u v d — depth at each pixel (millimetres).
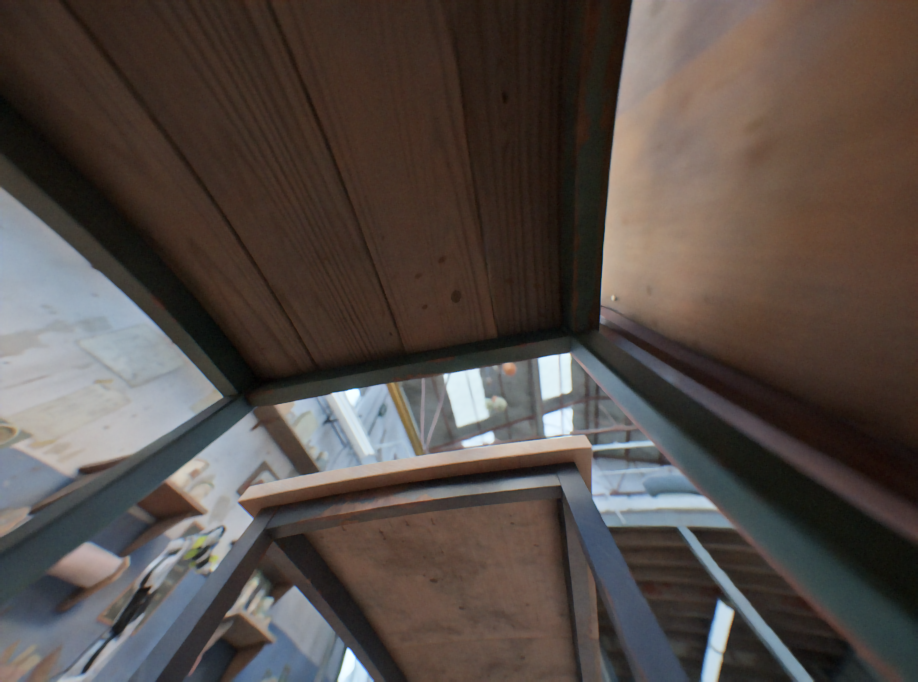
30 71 281
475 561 628
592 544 357
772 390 217
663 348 292
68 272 1692
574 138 259
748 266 212
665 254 284
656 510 3142
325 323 392
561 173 299
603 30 224
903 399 165
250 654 2182
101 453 1669
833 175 169
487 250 339
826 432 182
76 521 264
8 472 1453
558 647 810
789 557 143
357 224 328
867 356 171
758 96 196
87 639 1621
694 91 234
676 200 261
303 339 405
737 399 217
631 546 3459
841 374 182
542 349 364
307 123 282
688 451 183
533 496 448
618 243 360
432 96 270
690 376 252
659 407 206
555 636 782
